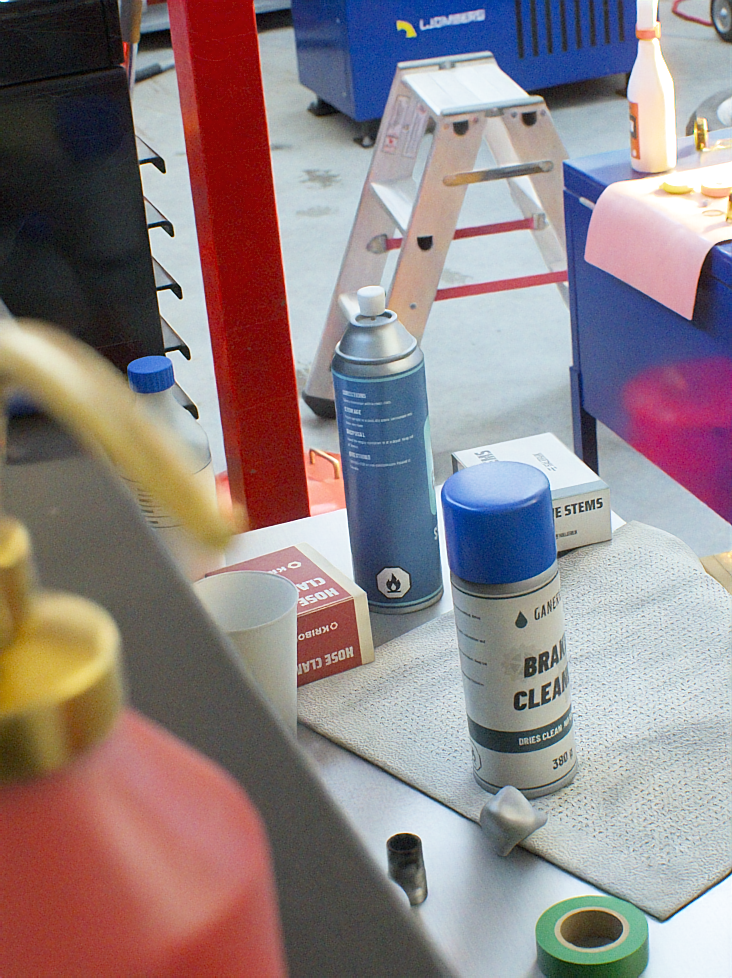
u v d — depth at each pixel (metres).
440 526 1.675
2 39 1.567
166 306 5.487
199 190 2.460
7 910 0.321
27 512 0.638
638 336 3.043
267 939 0.350
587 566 1.589
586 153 6.380
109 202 1.644
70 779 0.329
